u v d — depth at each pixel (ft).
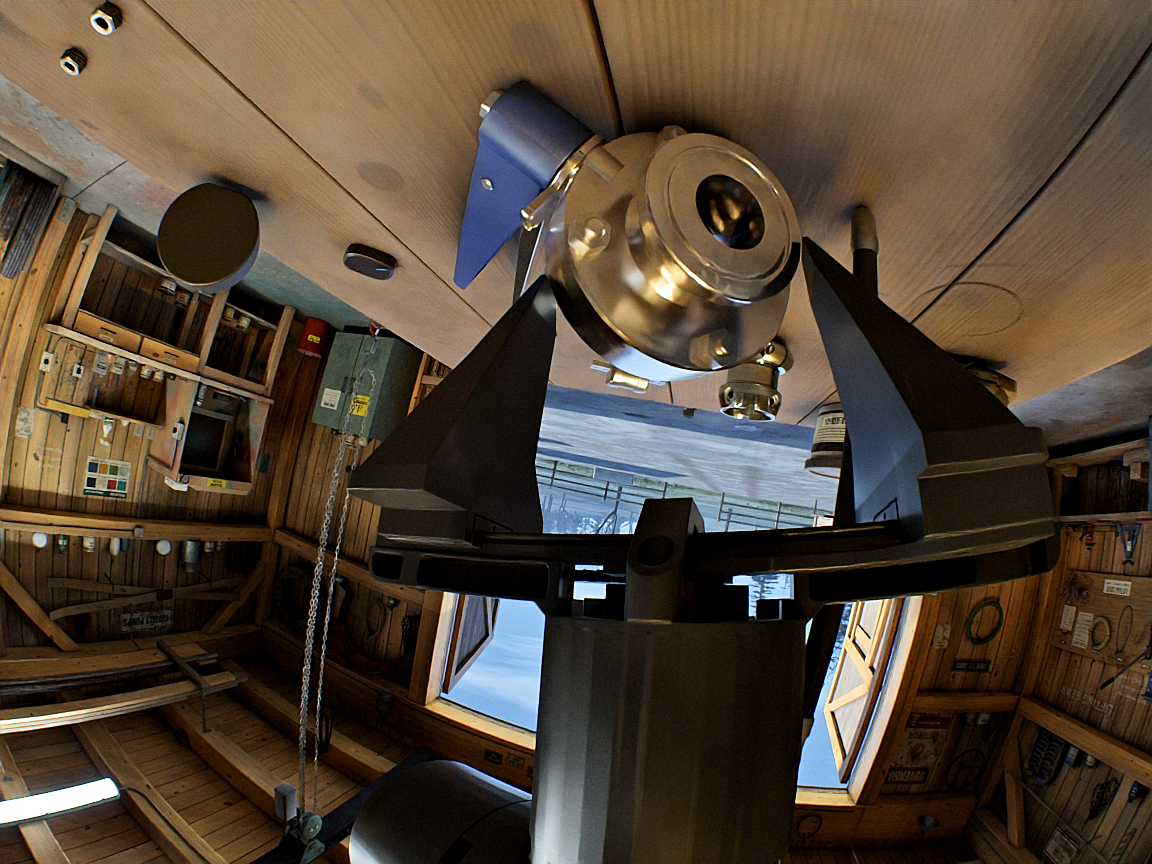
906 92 0.298
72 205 5.500
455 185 0.640
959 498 0.211
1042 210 0.338
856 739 9.740
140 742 6.230
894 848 7.770
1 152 2.918
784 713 0.222
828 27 0.268
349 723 11.723
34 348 5.548
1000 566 0.231
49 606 5.811
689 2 0.287
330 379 12.250
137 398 8.652
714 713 0.211
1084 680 5.739
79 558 6.915
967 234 0.442
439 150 0.558
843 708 12.724
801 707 0.241
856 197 0.466
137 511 8.812
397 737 11.751
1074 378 0.642
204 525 10.854
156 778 5.514
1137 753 2.956
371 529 13.279
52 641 5.687
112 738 5.189
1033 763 6.062
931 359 0.248
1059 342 0.558
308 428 14.593
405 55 0.387
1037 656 7.728
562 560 0.349
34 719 3.248
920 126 0.327
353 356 12.206
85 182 4.845
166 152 0.552
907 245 0.515
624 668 0.231
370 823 0.308
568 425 24.619
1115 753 3.510
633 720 0.216
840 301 0.314
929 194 0.410
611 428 22.310
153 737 6.697
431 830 0.288
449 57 0.389
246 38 0.337
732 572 0.268
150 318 8.693
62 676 4.800
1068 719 5.541
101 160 4.249
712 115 0.415
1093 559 6.850
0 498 4.606
